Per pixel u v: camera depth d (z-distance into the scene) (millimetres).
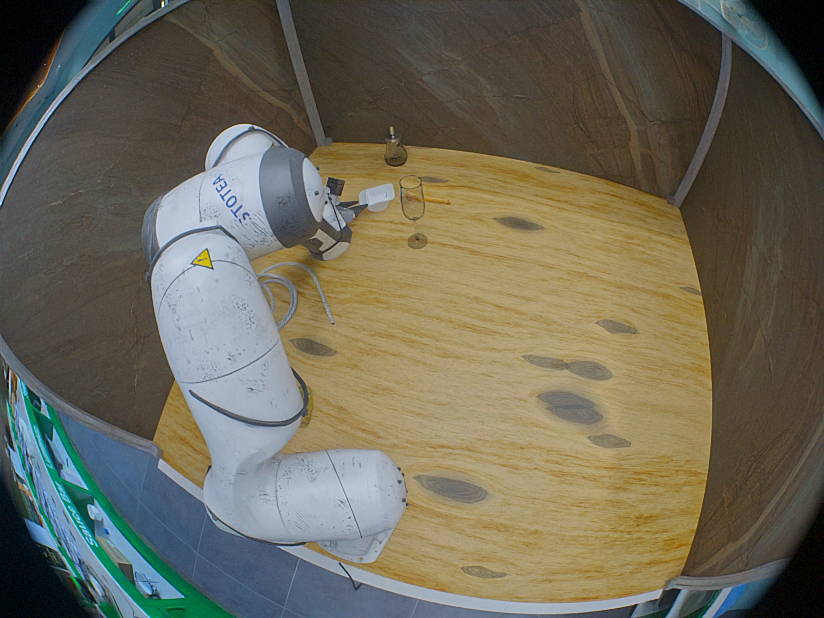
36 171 186
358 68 935
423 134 1132
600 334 759
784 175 305
